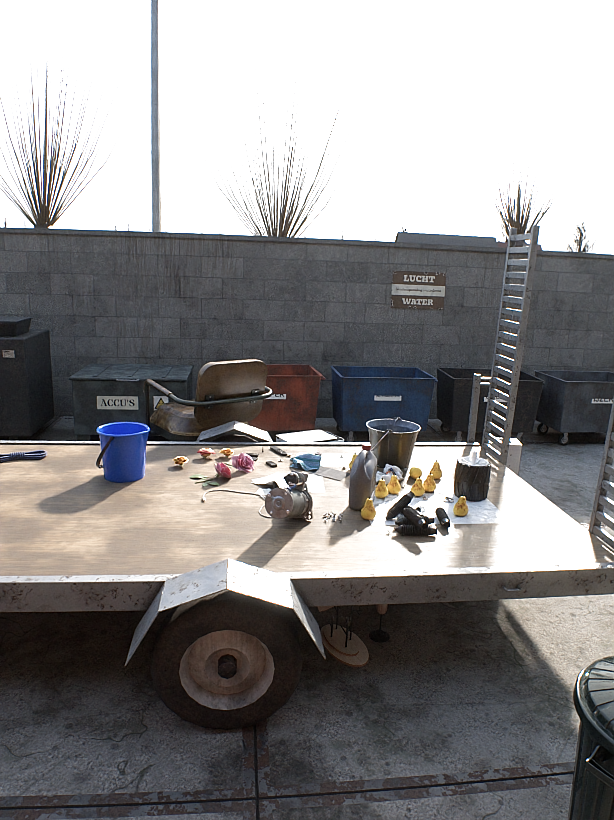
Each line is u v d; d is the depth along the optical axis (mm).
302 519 2770
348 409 5601
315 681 2447
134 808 1816
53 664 2468
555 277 6676
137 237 6065
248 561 2357
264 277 6310
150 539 2506
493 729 2209
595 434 6503
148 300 6228
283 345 6506
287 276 6335
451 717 2267
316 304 6442
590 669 1683
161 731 2139
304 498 2683
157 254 6128
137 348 6332
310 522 2741
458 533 2682
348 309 6494
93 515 2714
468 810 1856
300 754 2065
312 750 2085
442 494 3146
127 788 1888
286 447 3855
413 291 6525
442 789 1935
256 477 3292
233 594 2084
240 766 2001
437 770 2013
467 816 1834
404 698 2365
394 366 6707
